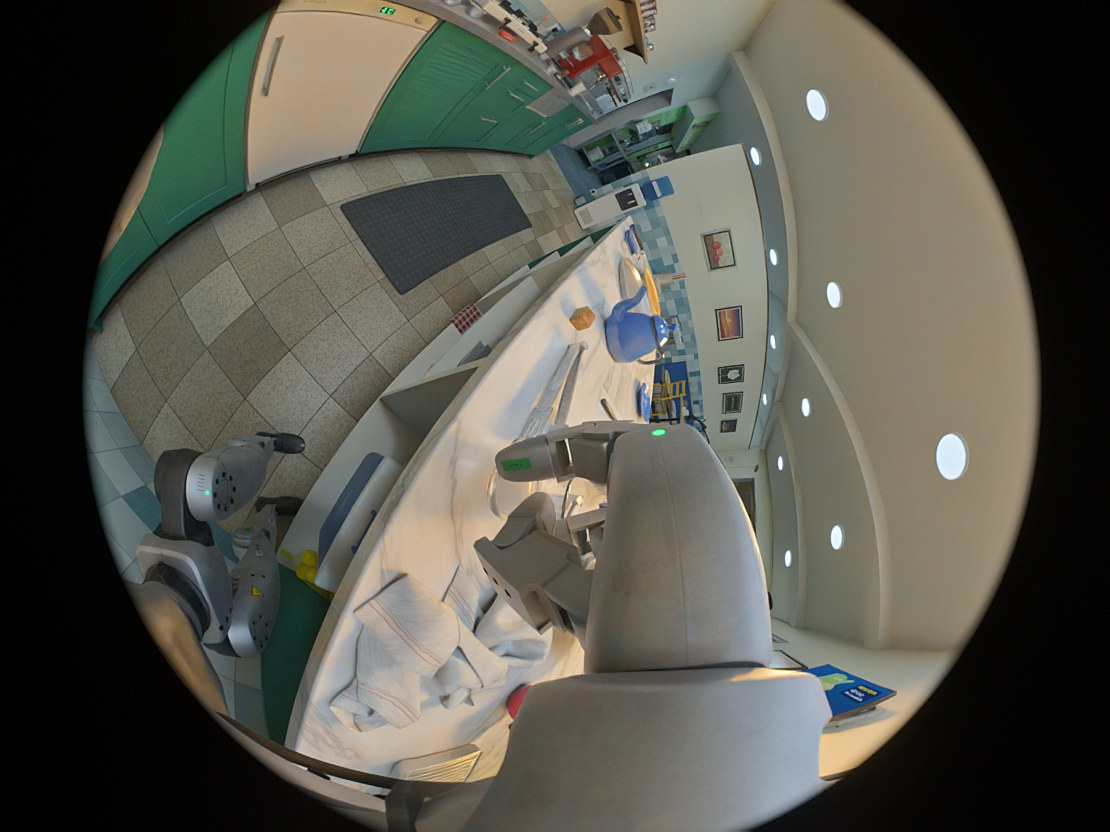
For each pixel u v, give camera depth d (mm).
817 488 1941
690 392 4583
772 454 4263
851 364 1284
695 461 51
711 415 4877
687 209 2284
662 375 4186
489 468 206
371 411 686
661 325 433
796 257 1940
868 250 660
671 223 2519
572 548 68
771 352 4039
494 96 629
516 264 1607
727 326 3261
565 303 354
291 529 351
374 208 703
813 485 2076
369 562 100
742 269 2523
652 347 459
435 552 144
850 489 1186
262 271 344
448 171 1049
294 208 385
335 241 588
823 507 1679
